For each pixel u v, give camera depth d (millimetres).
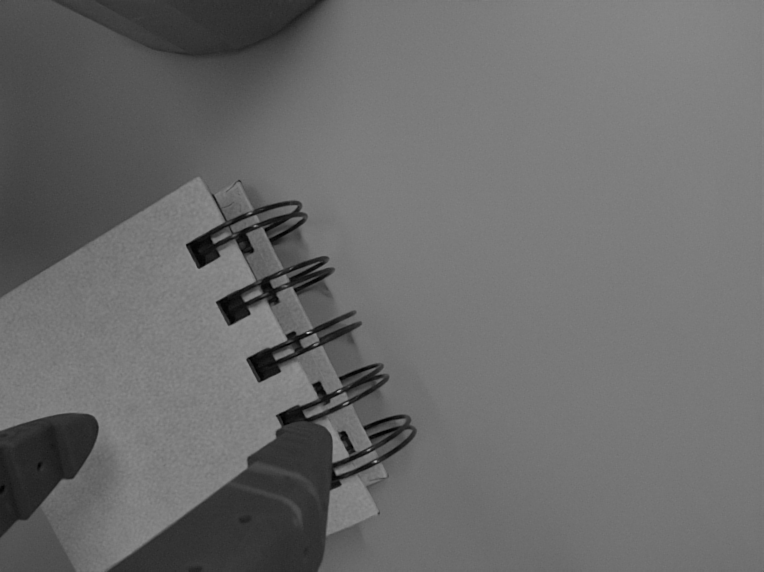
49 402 133
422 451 145
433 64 136
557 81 132
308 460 90
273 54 141
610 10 129
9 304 132
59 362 131
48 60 149
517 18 132
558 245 136
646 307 135
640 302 135
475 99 135
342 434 148
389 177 140
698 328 133
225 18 120
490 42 134
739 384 133
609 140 132
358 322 129
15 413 135
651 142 131
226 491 81
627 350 136
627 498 139
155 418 129
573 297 137
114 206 150
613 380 137
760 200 129
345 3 137
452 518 146
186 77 144
